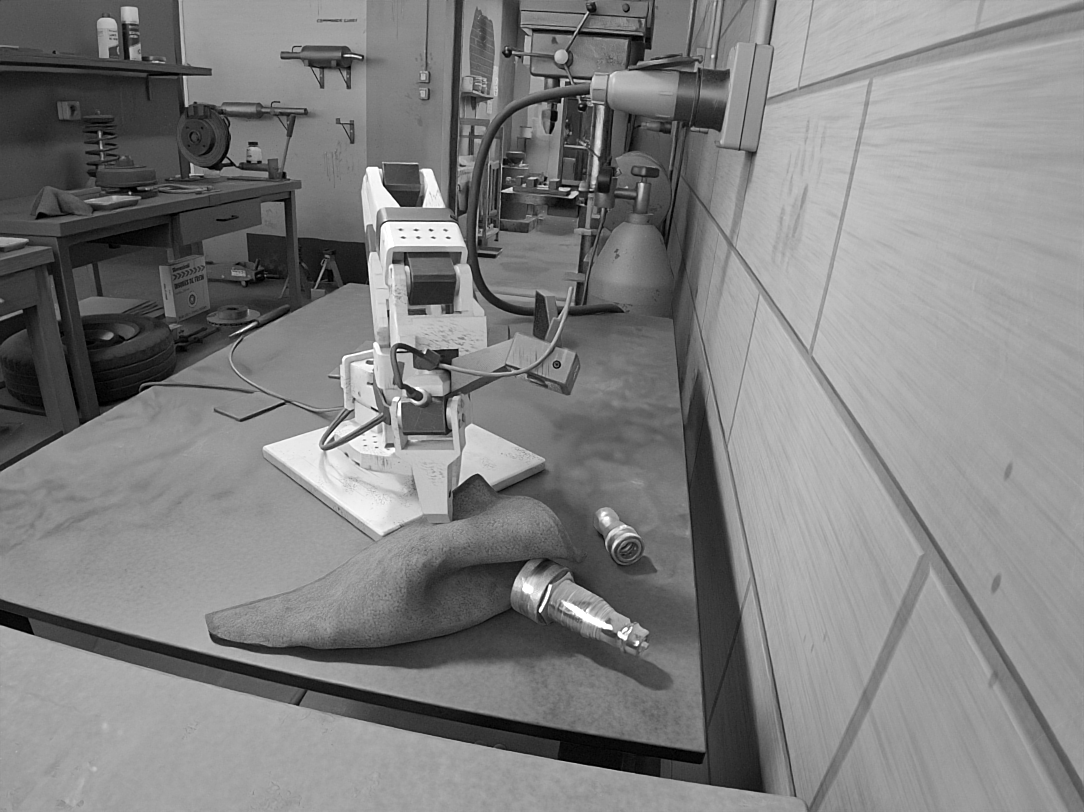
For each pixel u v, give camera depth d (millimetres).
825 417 426
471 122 5751
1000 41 239
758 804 242
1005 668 195
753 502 606
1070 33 192
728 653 614
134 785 226
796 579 439
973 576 224
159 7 2573
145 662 1411
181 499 520
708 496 884
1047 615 179
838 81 478
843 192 441
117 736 244
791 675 415
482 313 431
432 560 388
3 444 1687
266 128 4279
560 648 406
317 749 251
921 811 228
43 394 1753
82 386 1858
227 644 383
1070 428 181
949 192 279
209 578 436
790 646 428
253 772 238
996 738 193
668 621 435
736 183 1000
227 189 2433
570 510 553
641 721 357
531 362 411
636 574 480
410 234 427
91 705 256
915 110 325
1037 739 173
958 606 231
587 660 398
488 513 418
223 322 2860
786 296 581
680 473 628
